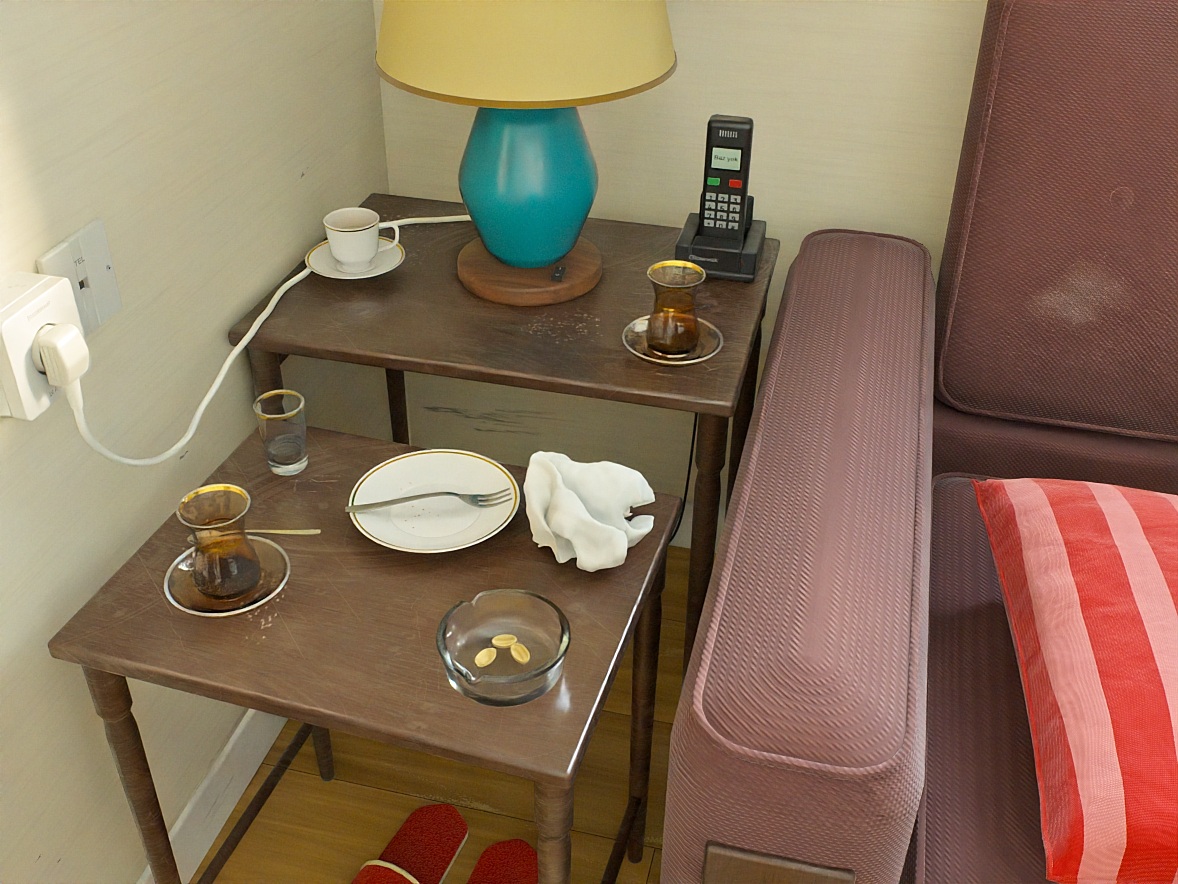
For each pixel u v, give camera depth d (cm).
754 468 100.3
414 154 157.5
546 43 105.6
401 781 144.5
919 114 139.1
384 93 153.8
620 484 100.5
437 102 152.7
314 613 95.8
